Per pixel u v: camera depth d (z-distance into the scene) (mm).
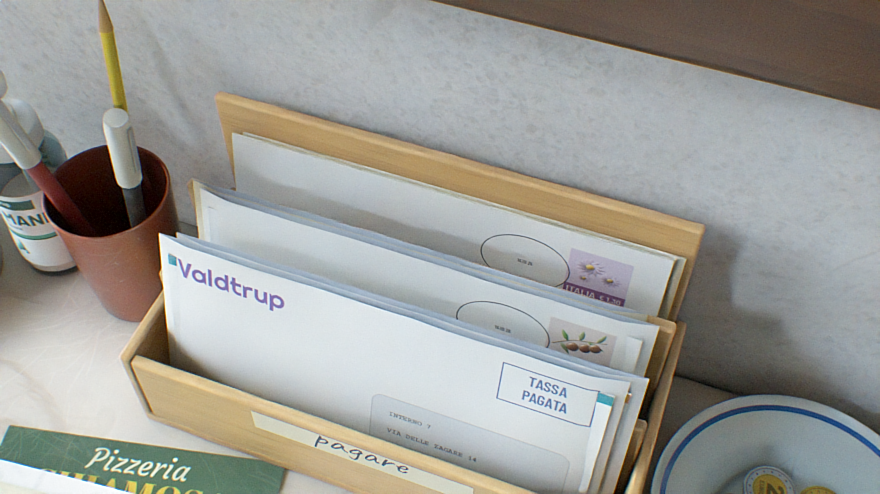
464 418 457
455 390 449
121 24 500
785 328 496
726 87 397
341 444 465
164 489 509
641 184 455
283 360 477
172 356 508
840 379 511
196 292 471
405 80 458
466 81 445
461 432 462
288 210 472
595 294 480
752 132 409
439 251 498
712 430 506
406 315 438
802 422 509
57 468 516
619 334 437
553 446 447
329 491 509
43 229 554
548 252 474
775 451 509
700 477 496
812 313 480
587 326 440
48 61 547
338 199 501
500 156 475
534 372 427
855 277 451
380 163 480
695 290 498
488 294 449
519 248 479
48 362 554
